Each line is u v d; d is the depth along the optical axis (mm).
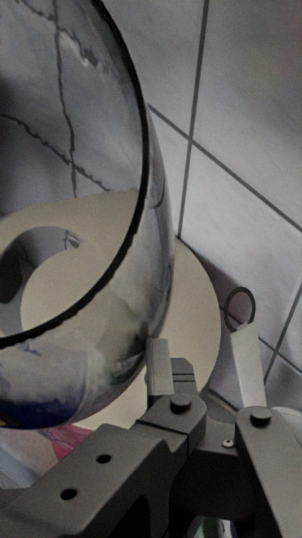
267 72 267
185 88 296
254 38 259
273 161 300
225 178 324
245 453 97
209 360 343
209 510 108
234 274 376
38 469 409
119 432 84
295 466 93
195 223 362
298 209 313
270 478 89
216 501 107
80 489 70
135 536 87
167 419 101
